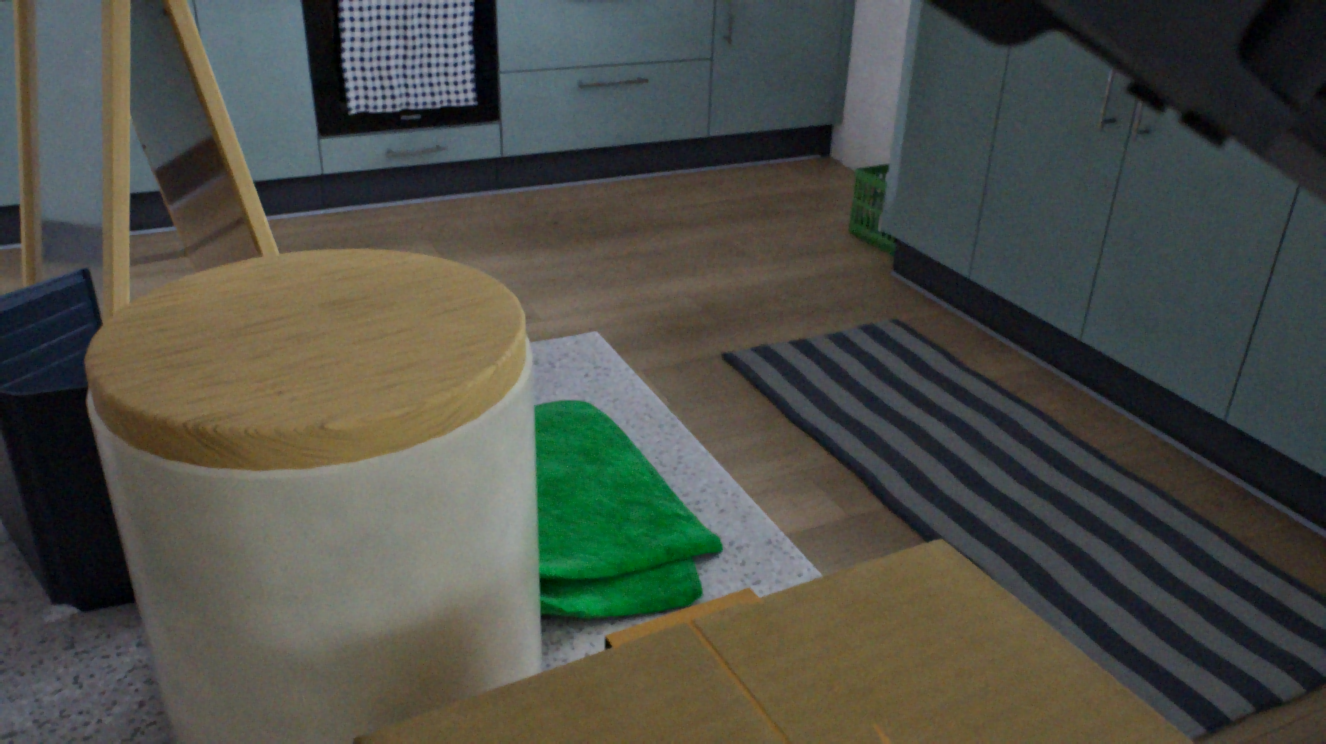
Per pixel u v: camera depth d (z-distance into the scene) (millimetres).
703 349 2734
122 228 1214
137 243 3266
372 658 319
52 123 1603
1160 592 1909
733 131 4013
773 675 287
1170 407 2370
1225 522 2117
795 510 2111
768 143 4179
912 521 2072
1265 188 2004
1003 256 2678
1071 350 2611
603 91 3722
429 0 3280
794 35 3947
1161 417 2397
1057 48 2403
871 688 284
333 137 3409
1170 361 2269
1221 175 2083
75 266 1522
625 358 2676
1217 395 2177
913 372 2642
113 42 1135
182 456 286
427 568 316
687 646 296
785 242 3438
